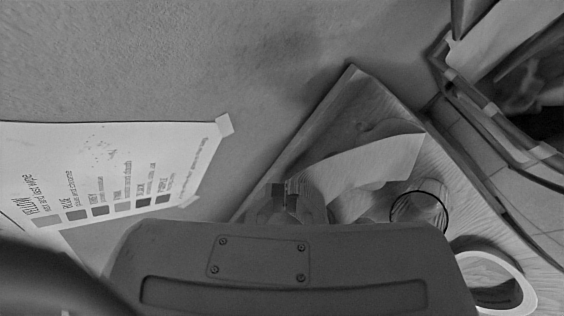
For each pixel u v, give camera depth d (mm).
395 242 107
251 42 198
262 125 329
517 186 707
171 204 364
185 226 118
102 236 318
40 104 127
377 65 365
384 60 363
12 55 103
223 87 227
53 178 176
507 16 413
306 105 350
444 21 355
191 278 93
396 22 285
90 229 282
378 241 109
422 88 644
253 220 132
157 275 93
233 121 283
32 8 95
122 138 198
